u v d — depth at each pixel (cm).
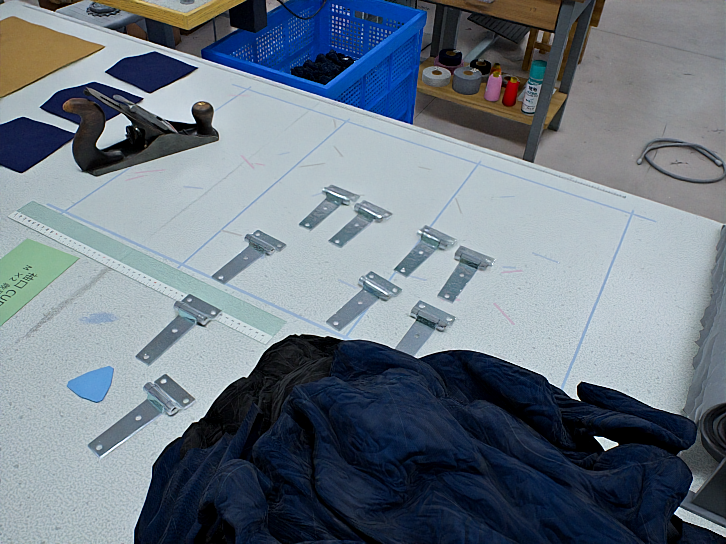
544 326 90.4
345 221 105.3
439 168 117.7
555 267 99.5
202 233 101.5
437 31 284.1
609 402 55.3
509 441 52.8
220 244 99.8
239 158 117.1
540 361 85.7
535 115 242.0
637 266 100.5
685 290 97.0
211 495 45.8
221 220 104.1
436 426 49.5
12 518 67.2
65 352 83.2
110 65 140.9
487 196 112.1
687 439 51.2
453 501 48.4
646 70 333.7
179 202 107.0
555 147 275.4
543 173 118.0
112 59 143.0
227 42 208.3
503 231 105.3
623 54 346.7
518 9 222.1
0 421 75.5
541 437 54.5
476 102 263.8
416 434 49.0
